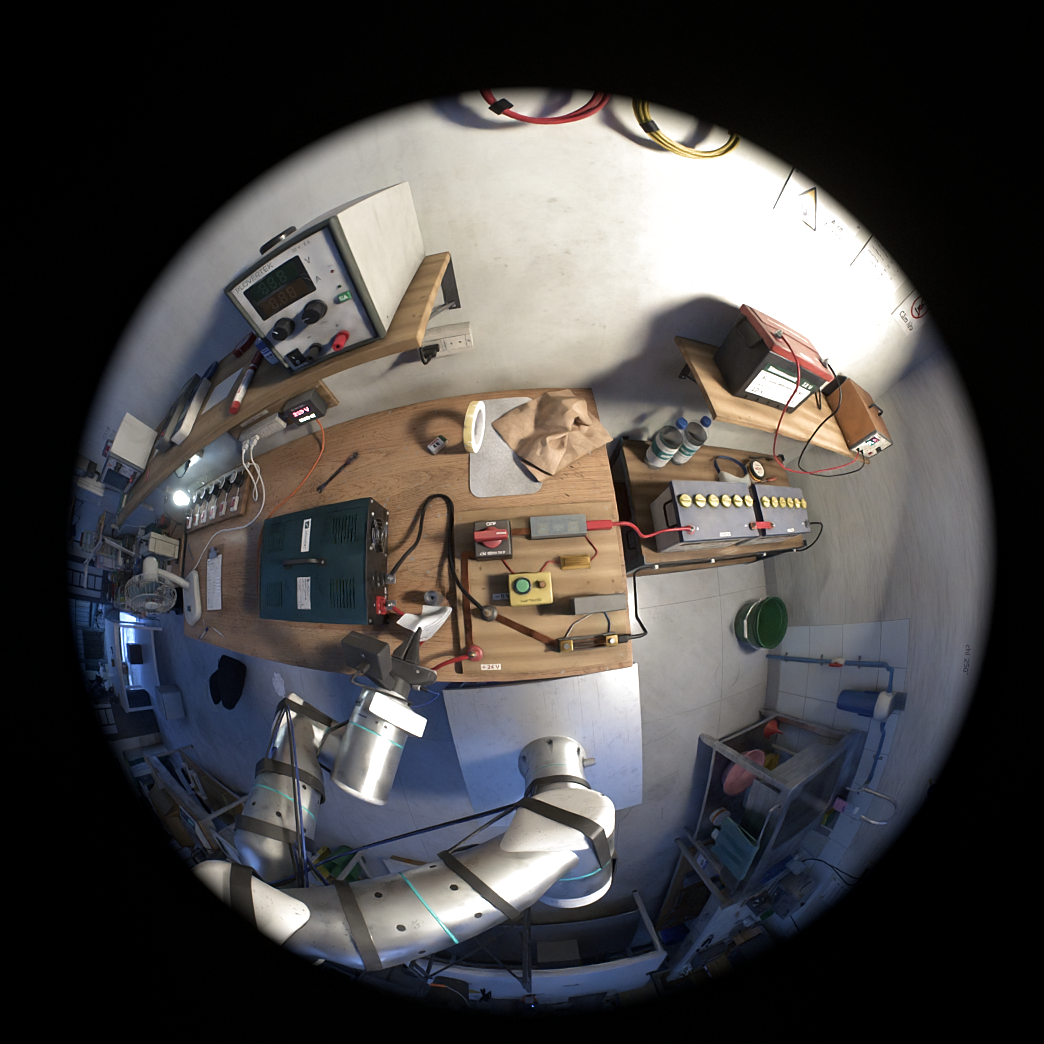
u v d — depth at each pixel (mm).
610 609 555
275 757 219
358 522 555
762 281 261
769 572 1383
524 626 607
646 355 597
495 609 611
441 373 637
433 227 230
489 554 589
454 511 668
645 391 748
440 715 1294
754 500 794
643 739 1271
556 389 735
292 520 557
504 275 369
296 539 548
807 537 1039
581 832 206
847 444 475
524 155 105
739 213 127
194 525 620
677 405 801
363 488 680
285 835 117
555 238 284
